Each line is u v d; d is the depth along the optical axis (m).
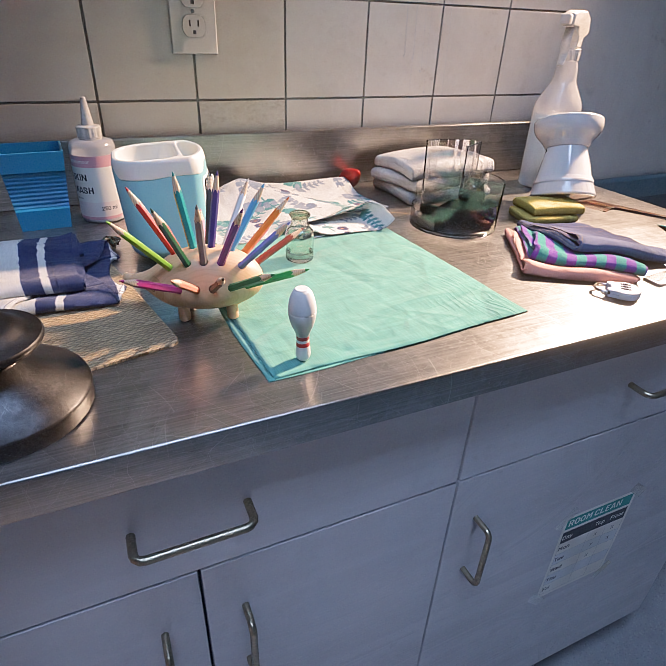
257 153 0.916
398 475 0.556
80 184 0.746
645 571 1.042
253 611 0.568
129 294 0.573
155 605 0.498
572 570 0.881
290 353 0.485
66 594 0.446
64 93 0.774
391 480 0.555
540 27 1.039
